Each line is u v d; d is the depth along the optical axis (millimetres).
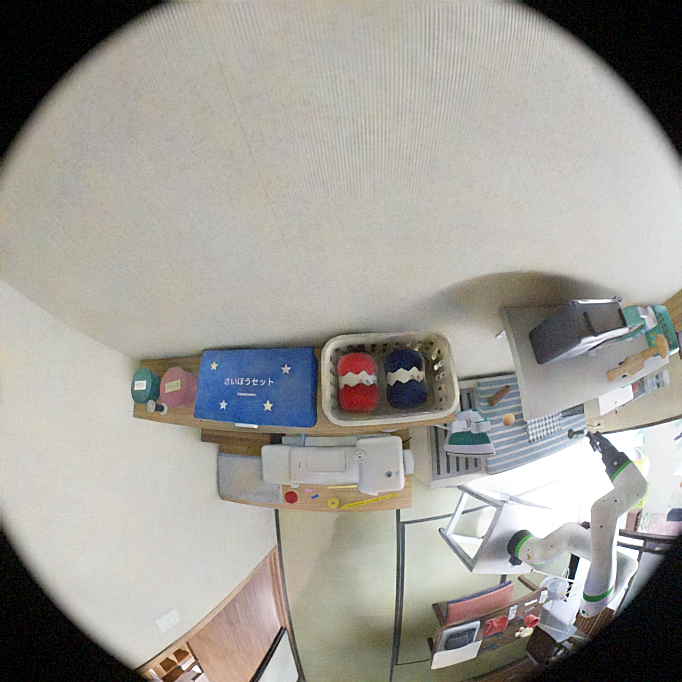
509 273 246
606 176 76
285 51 52
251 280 257
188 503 603
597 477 1011
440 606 877
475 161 120
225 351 422
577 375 267
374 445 568
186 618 279
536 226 166
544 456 628
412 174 140
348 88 79
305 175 141
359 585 1054
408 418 330
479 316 362
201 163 114
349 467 552
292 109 91
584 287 250
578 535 377
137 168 96
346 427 409
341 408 382
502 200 148
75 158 53
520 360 292
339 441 771
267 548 1075
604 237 144
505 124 83
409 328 402
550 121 64
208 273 234
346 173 141
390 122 101
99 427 344
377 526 1242
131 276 209
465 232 192
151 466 494
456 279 266
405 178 144
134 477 414
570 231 157
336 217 182
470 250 215
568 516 960
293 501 740
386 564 1113
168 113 68
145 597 211
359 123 103
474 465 687
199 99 68
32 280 130
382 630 827
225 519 788
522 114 70
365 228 195
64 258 136
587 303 202
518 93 56
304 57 58
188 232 174
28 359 162
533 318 314
